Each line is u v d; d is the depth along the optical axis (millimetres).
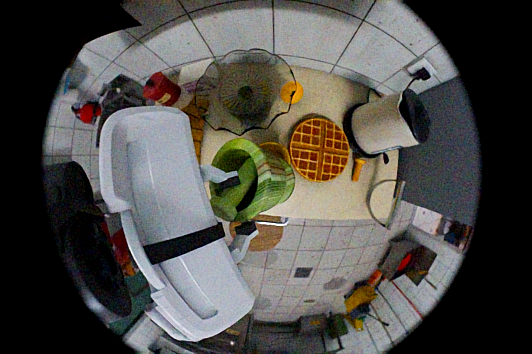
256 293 1252
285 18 160
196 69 282
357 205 355
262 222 439
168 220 66
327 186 360
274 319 1293
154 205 63
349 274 1137
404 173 317
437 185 152
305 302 1215
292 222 1146
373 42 138
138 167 60
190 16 132
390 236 1059
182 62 319
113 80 241
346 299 1047
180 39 205
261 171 127
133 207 51
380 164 338
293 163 326
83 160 366
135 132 59
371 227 1081
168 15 103
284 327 1273
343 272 1141
